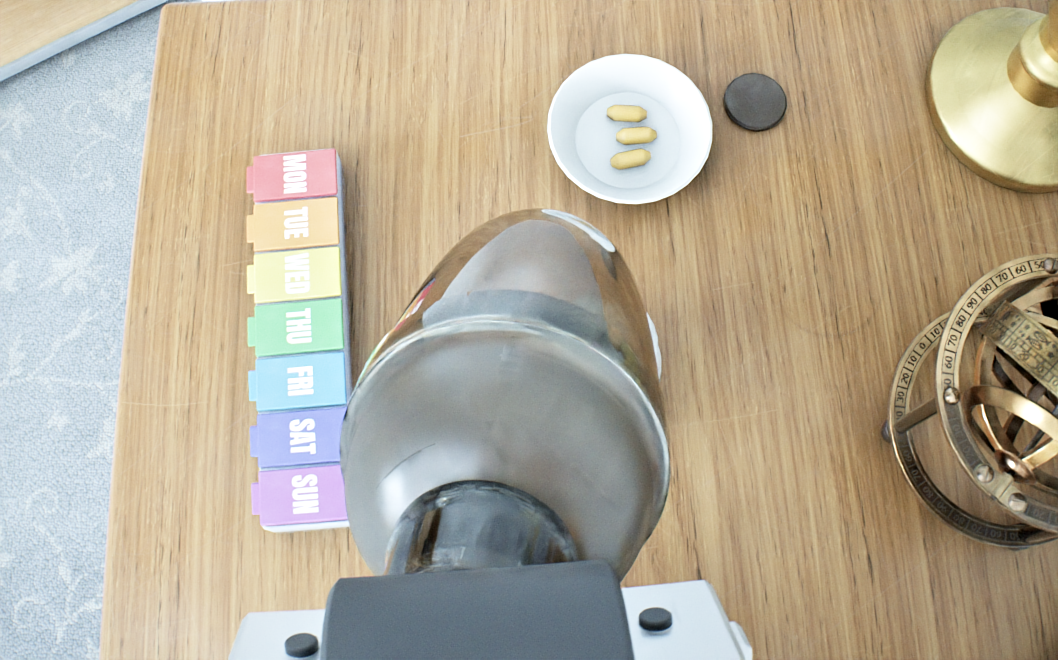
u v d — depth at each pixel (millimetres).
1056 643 471
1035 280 470
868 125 587
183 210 566
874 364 530
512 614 155
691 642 181
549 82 598
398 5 619
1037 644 471
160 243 558
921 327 538
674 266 553
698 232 561
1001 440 424
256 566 489
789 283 549
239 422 518
